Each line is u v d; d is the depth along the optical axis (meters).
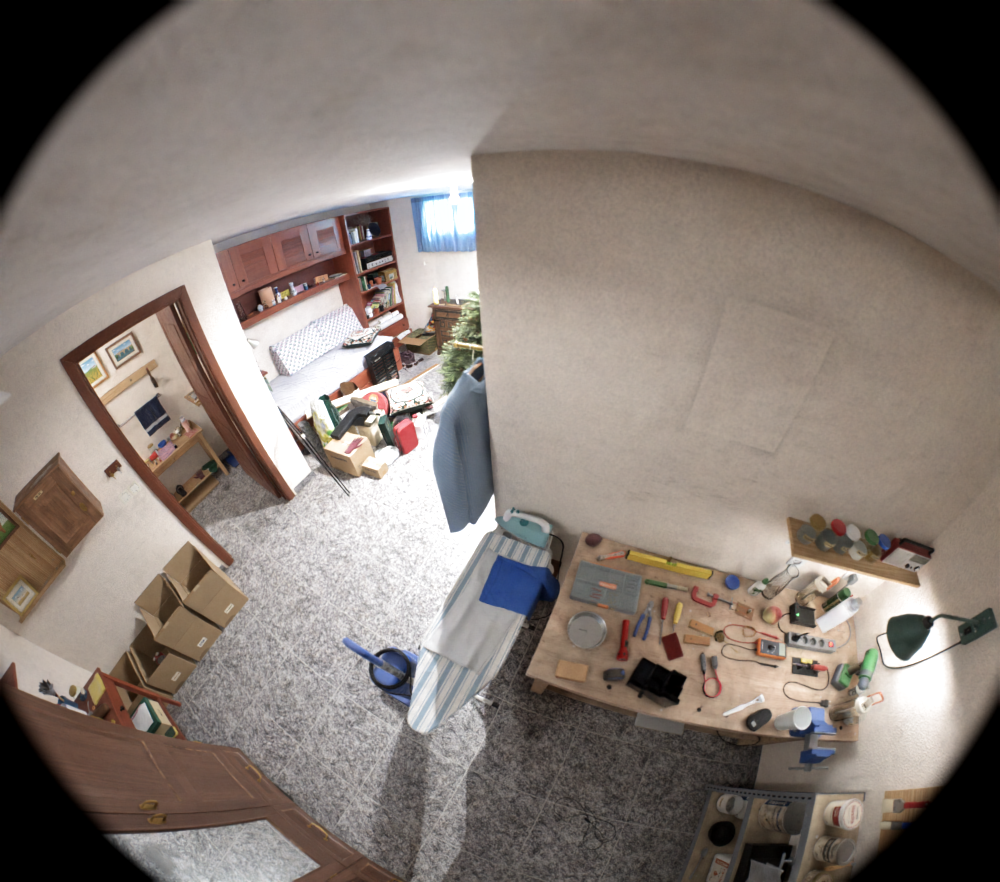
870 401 0.583
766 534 1.033
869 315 0.476
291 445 2.647
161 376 2.287
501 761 1.320
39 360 0.669
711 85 0.140
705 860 0.665
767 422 0.796
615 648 1.064
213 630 1.685
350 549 2.385
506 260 0.848
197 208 0.428
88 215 0.143
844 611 0.834
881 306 0.444
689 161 0.497
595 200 0.649
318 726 1.397
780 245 0.515
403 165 0.719
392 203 3.766
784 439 0.796
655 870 0.725
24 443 0.649
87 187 0.096
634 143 0.439
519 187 0.695
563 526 1.537
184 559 1.769
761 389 0.751
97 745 0.337
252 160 0.282
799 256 0.505
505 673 1.717
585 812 1.060
